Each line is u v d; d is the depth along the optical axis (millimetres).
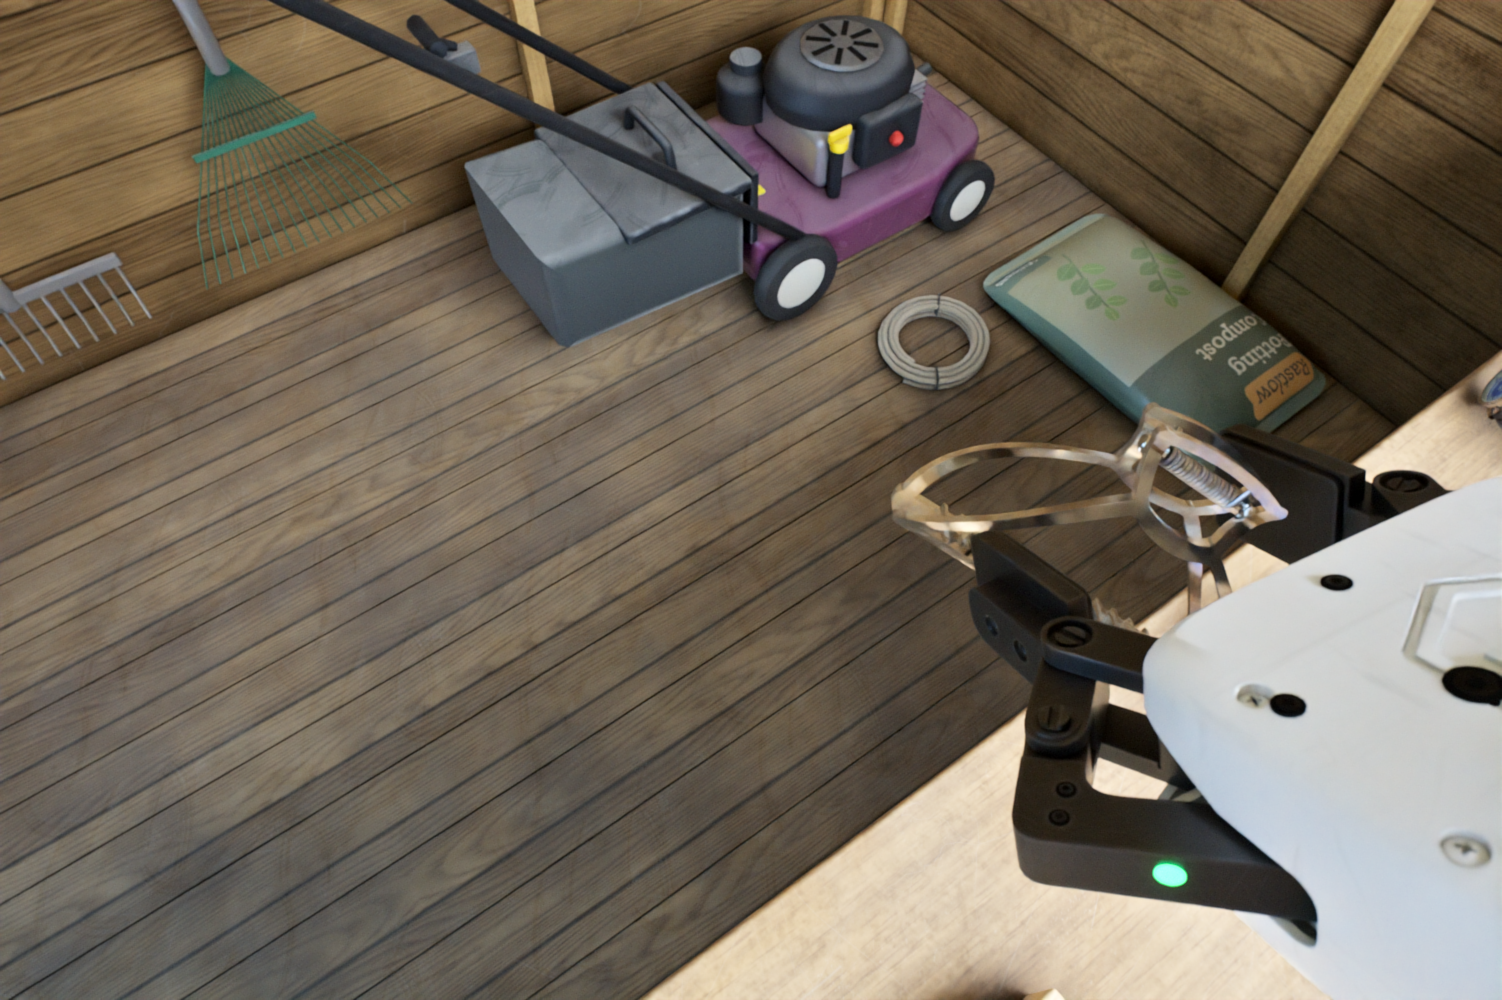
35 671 1403
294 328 1758
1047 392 1686
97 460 1602
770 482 1583
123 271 1618
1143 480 222
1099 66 1801
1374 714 141
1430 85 1347
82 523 1537
